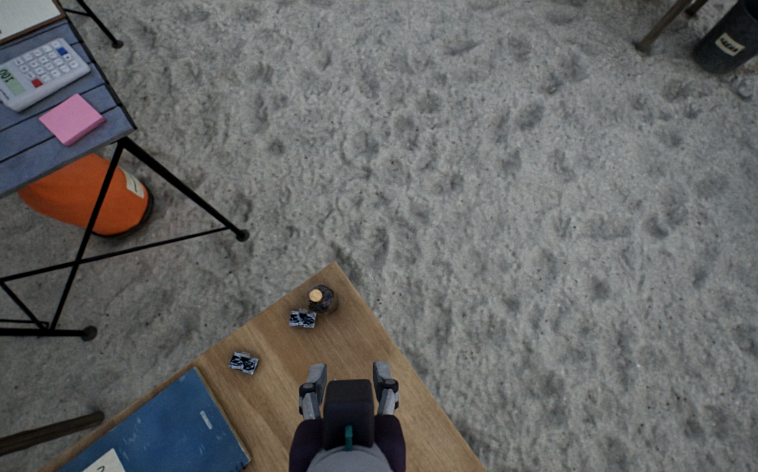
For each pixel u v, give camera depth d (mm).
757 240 1414
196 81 1524
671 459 1126
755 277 1359
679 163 1521
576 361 1213
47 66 610
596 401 1173
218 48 1593
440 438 464
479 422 1131
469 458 458
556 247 1354
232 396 467
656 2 1867
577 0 1838
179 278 1233
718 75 1711
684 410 1179
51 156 571
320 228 1326
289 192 1370
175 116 1458
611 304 1290
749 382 1222
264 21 1665
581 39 1742
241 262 1265
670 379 1211
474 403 1150
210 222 1310
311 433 159
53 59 619
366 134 1481
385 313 1232
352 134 1477
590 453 1119
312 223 1331
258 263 1267
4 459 1027
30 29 653
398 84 1581
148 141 1411
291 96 1526
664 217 1426
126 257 1248
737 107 1649
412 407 475
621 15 1818
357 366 489
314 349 493
